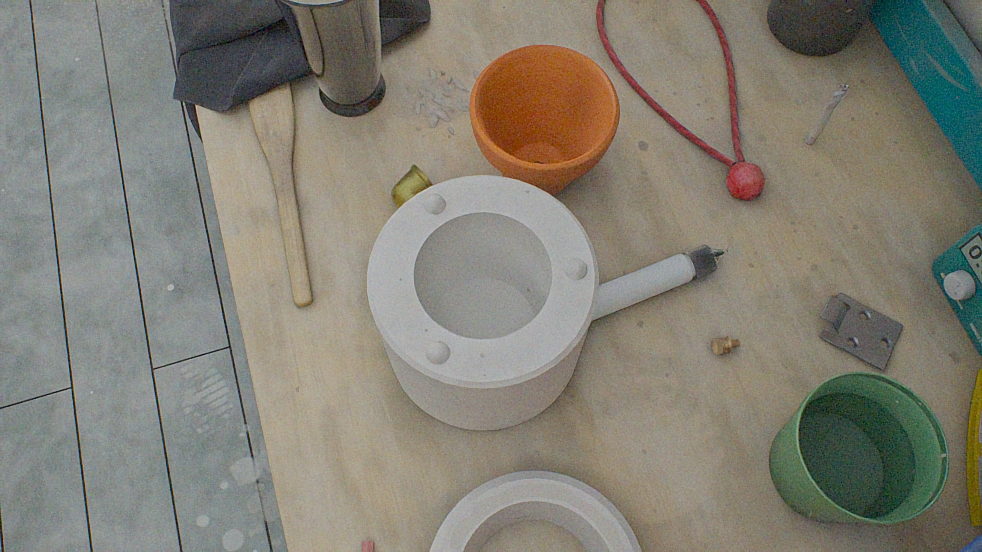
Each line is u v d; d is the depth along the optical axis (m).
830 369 0.566
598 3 0.693
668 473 0.536
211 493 1.358
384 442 0.545
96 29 1.760
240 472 1.372
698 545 0.518
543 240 0.477
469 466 0.538
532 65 0.577
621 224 0.612
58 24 1.765
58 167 1.617
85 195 1.590
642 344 0.573
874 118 0.652
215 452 1.386
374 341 0.574
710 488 0.533
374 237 0.607
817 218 0.614
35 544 1.323
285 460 0.539
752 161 0.635
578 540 0.519
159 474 1.370
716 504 0.528
